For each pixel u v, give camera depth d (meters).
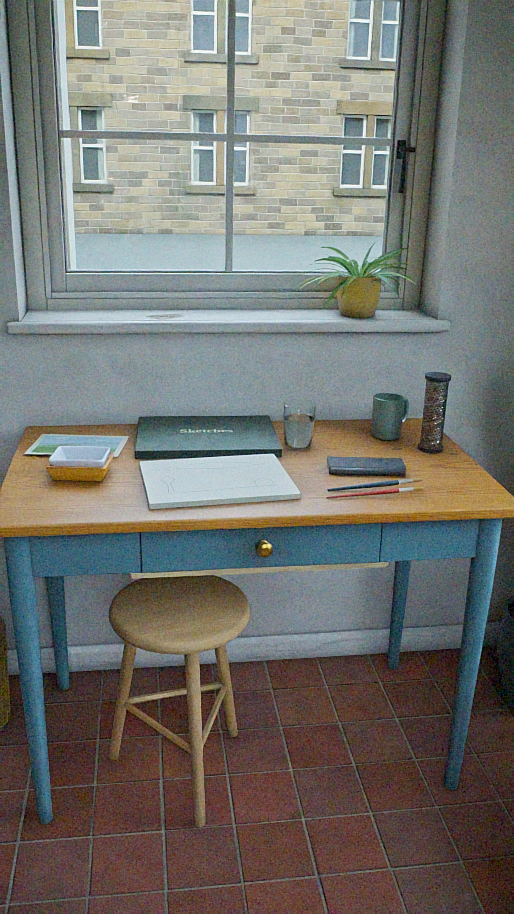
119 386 2.010
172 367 2.011
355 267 2.004
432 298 2.092
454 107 1.903
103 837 1.715
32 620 1.558
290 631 2.338
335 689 2.220
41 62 1.868
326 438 1.938
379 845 1.712
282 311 2.108
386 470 1.713
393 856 1.685
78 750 1.967
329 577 2.290
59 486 1.624
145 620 1.671
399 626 2.259
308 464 1.772
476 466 1.783
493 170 1.942
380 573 2.308
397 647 2.286
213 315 2.034
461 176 1.937
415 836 1.737
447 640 2.404
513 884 1.622
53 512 1.506
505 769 1.936
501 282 2.046
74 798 1.819
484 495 1.629
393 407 1.901
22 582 1.518
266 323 1.976
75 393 2.001
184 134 1.978
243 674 2.275
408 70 1.983
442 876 1.639
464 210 1.968
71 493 1.592
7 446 2.026
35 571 1.530
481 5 1.805
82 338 1.955
